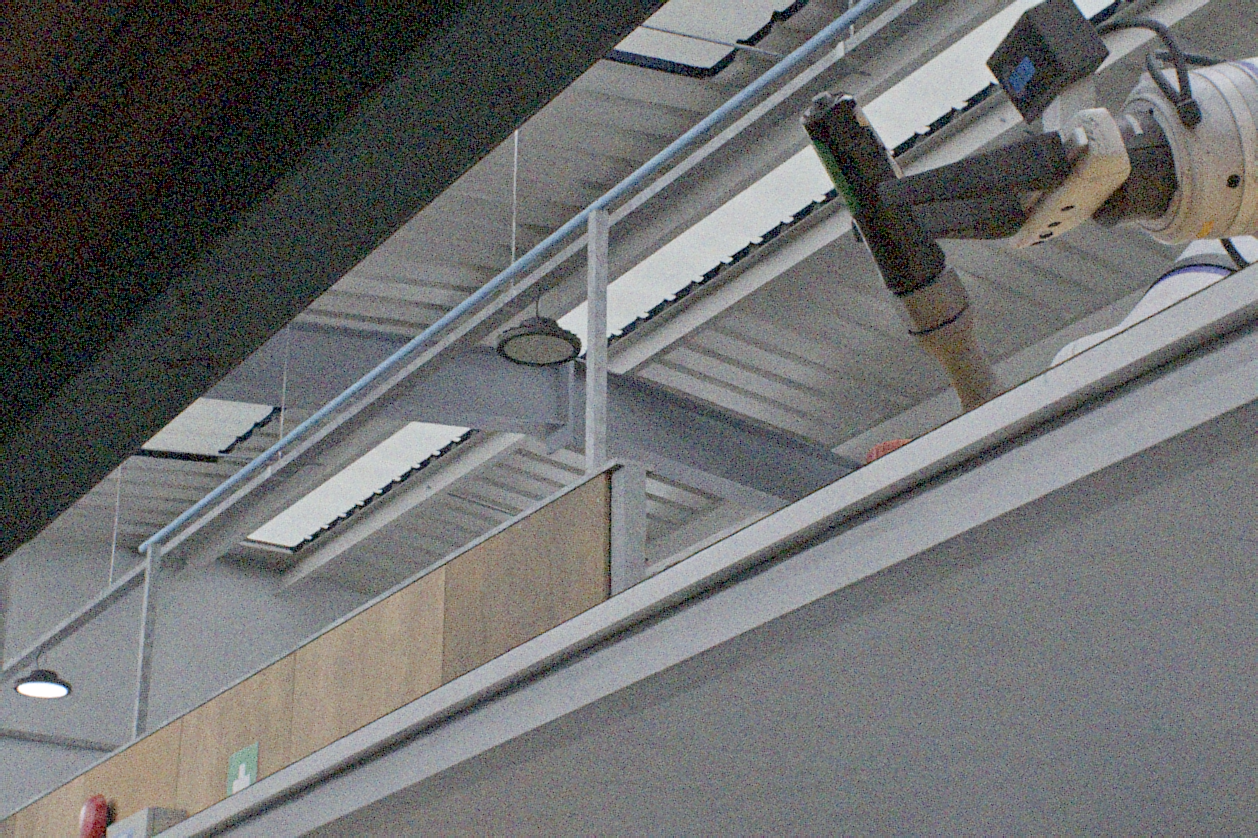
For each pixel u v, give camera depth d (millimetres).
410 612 5271
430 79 740
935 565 1191
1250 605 1368
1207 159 1312
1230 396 1006
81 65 831
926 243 1303
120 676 14680
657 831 1930
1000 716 1596
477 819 1892
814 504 1249
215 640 15095
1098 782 1767
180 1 792
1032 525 1136
